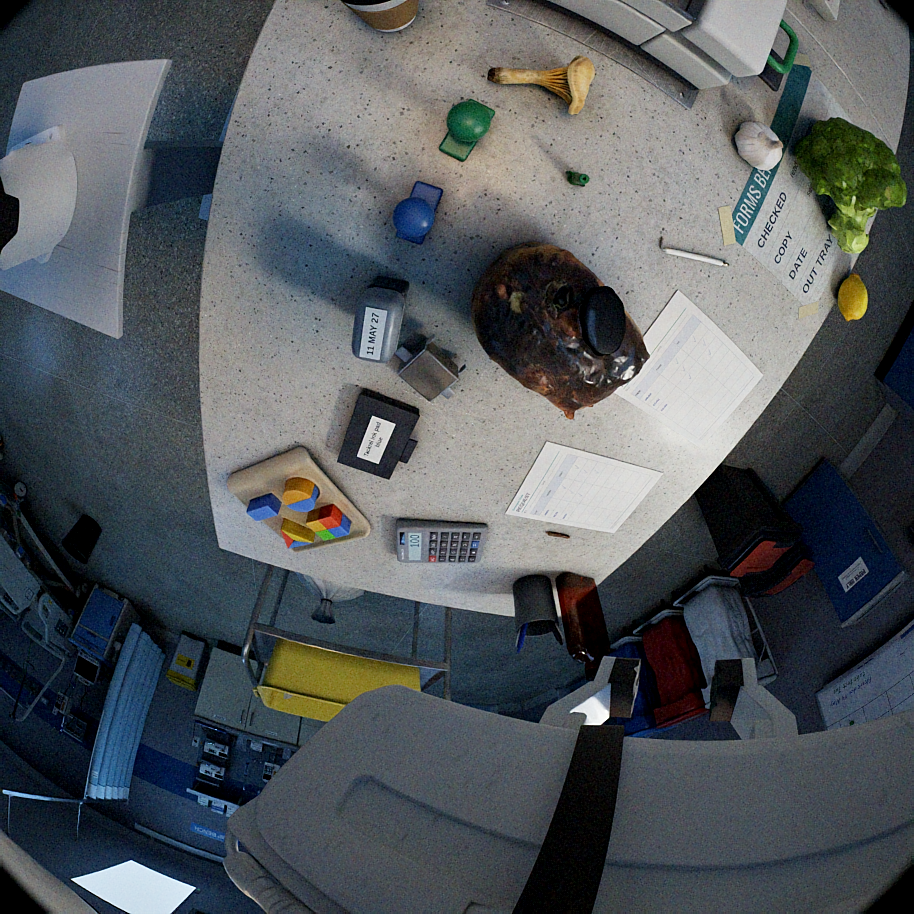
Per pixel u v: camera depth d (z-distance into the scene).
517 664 3.041
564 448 0.496
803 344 0.377
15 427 1.331
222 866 1.496
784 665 1.521
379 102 0.243
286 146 0.262
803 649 1.439
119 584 2.514
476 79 0.230
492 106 0.248
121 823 1.255
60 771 1.208
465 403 0.454
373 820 0.060
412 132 0.264
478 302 0.309
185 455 1.476
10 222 0.133
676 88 0.209
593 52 0.201
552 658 2.978
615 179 0.286
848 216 0.207
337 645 0.959
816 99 0.157
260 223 0.310
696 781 0.051
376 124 0.257
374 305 0.290
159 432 1.390
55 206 0.188
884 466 1.235
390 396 0.447
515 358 0.317
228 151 0.255
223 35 0.475
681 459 0.512
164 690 2.675
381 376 0.429
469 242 0.335
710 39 0.115
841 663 1.134
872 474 1.316
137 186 0.323
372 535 0.615
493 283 0.296
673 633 2.165
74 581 2.743
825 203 0.246
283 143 0.259
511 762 0.074
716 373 0.416
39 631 2.015
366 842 0.051
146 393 1.258
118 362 1.152
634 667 0.110
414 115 0.253
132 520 1.828
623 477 0.531
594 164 0.278
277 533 0.601
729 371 0.413
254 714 2.607
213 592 2.327
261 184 0.284
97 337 1.067
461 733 0.088
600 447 0.497
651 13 0.121
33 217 0.165
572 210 0.310
